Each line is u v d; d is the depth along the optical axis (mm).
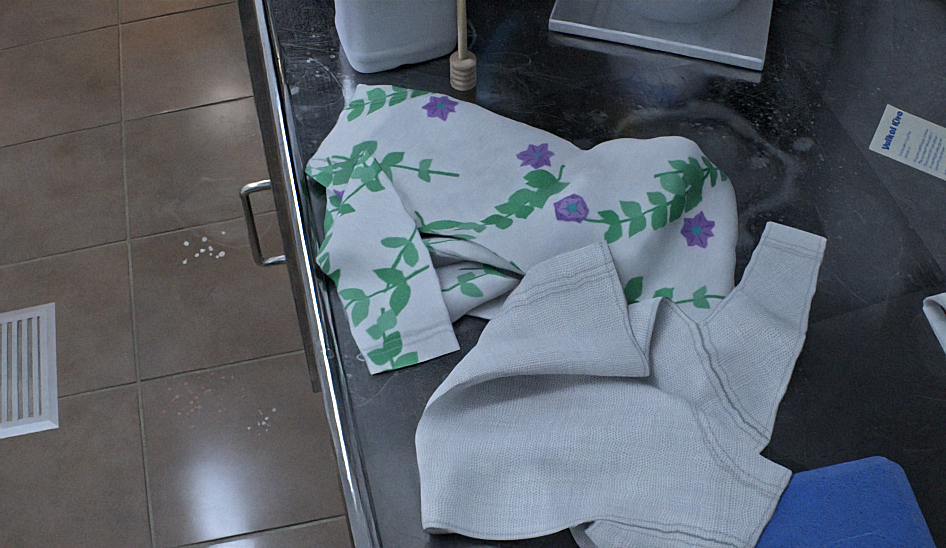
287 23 958
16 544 1660
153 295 1930
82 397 1813
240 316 1904
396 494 705
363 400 744
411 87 911
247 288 1938
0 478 1725
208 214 2034
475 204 831
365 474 709
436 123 865
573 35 947
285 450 1759
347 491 698
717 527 665
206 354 1861
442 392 717
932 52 943
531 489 697
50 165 2110
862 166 863
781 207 838
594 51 935
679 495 679
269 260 1499
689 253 799
